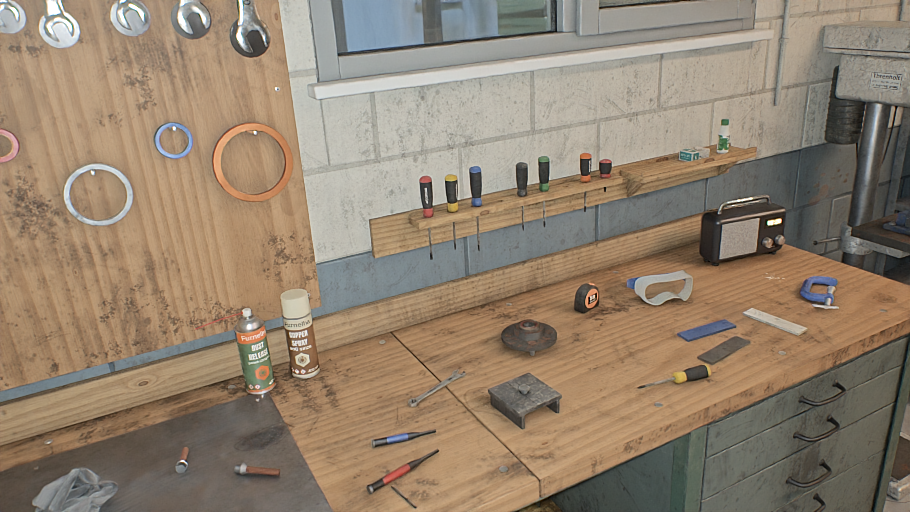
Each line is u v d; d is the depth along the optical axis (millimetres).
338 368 1655
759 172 2353
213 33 1399
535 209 1921
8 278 1357
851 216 2410
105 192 1394
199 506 1233
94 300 1446
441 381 1576
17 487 1310
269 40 1426
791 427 1699
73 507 1182
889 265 2932
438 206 1772
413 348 1723
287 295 1568
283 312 1571
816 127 2425
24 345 1408
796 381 1554
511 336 1686
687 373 1499
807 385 1675
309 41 1515
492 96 1775
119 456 1381
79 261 1409
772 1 2141
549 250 2019
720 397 1451
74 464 1366
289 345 1597
